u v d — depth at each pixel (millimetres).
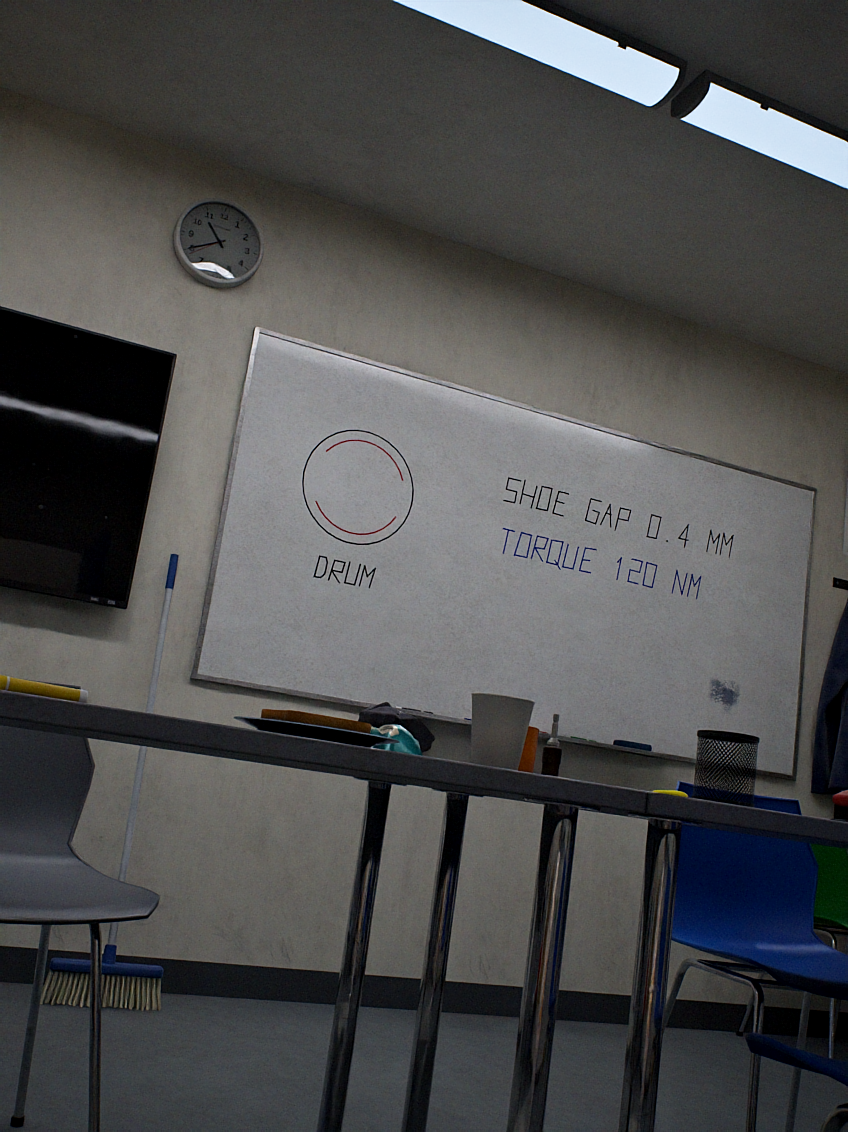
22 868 1976
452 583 3890
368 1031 3230
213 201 3710
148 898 1739
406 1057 2978
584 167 3517
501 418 4055
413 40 3039
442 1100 2605
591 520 4143
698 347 4463
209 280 3669
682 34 2870
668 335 4413
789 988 2170
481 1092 2727
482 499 3980
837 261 3861
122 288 3597
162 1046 2732
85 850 3324
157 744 1279
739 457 4467
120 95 3486
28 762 2070
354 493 3795
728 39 2864
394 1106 2498
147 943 3356
